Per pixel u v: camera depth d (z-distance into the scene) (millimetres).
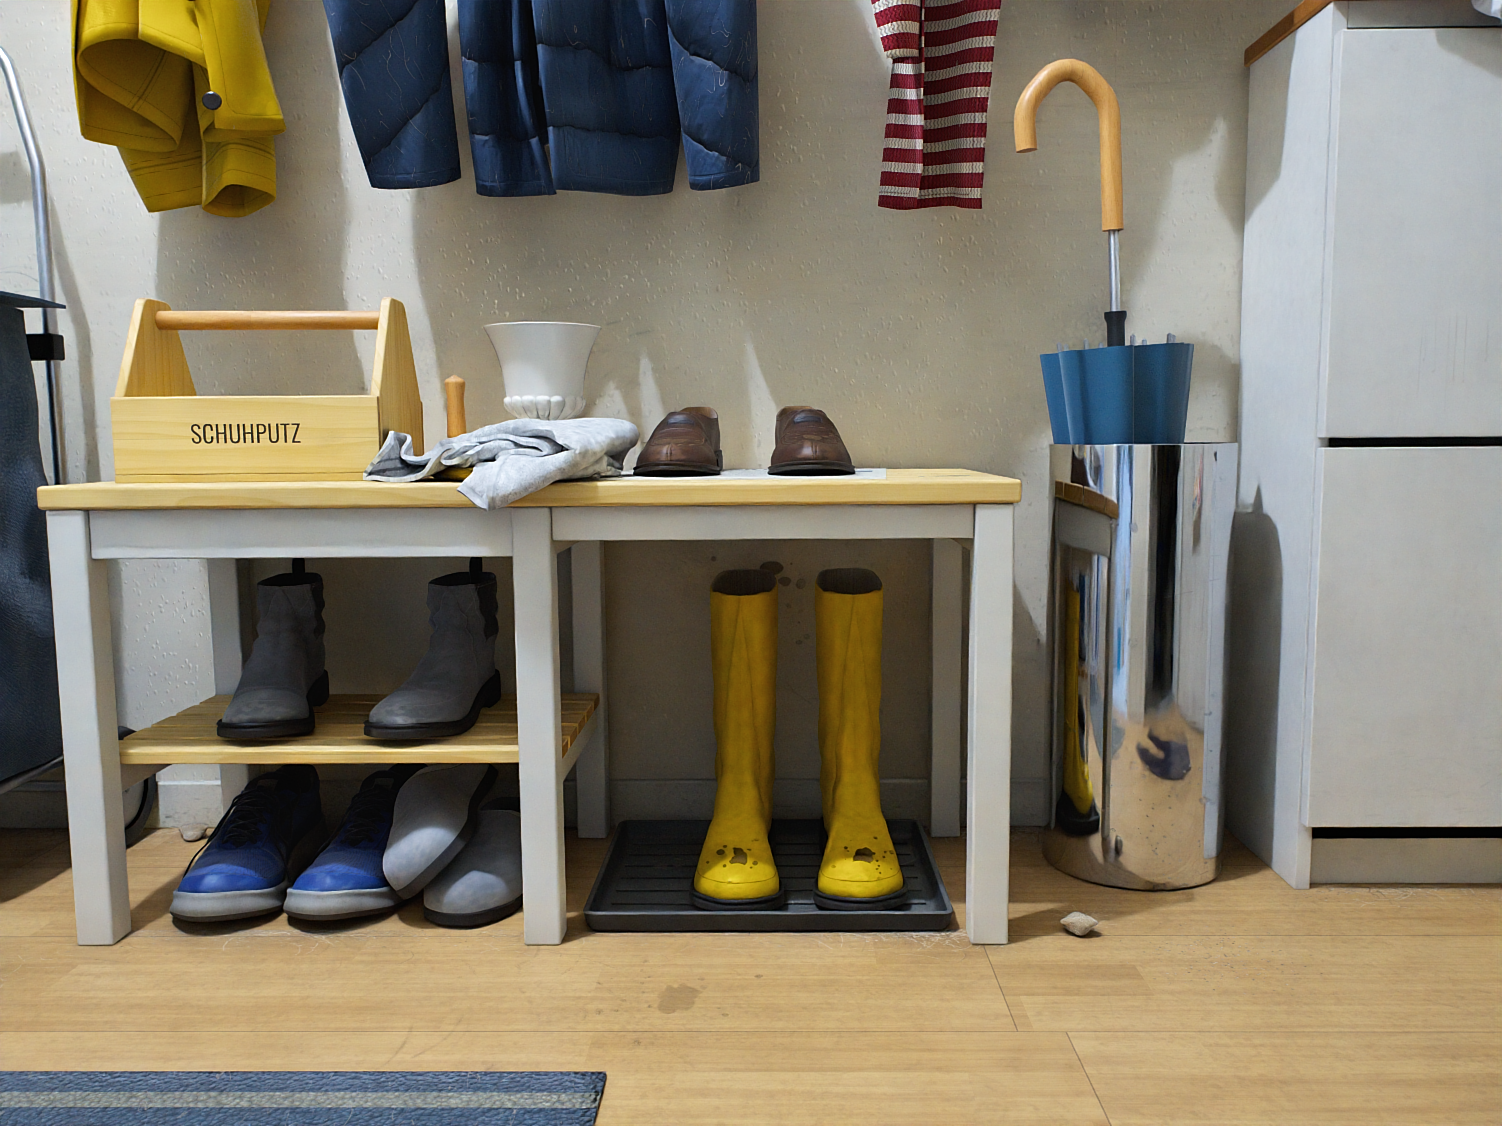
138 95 1275
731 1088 905
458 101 1426
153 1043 979
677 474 1209
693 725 1505
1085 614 1284
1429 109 1179
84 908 1163
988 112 1418
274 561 1491
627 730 1507
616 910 1238
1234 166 1420
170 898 1288
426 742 1210
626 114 1321
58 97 1433
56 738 1356
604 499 1109
